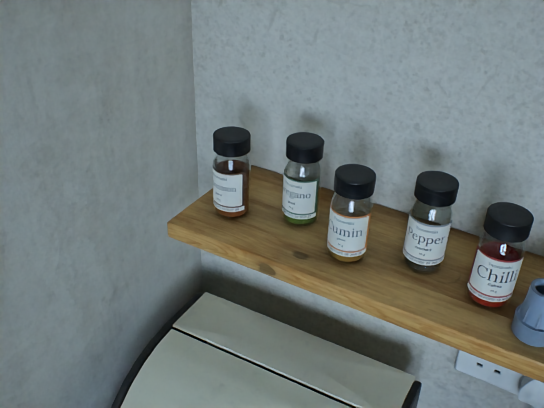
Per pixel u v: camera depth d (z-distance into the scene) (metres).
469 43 0.623
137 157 0.763
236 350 0.796
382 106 0.703
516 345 0.571
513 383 0.780
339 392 0.746
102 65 0.664
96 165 0.703
